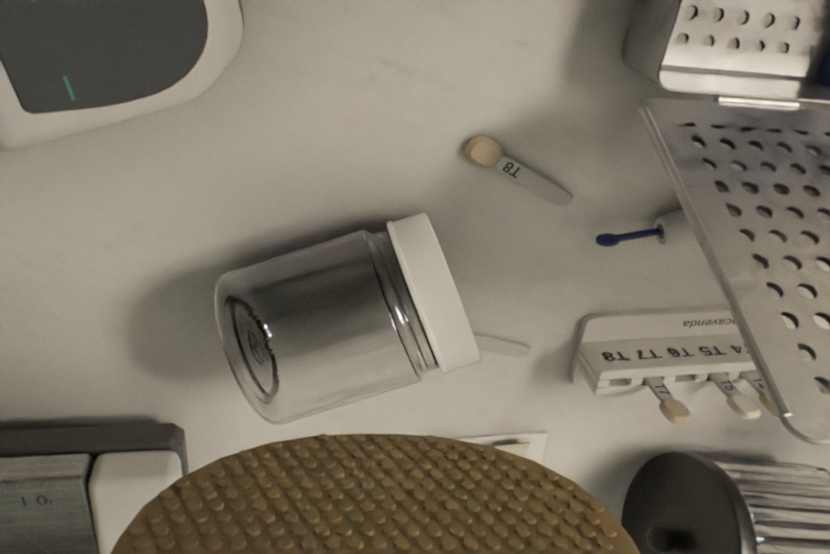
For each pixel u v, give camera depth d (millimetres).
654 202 331
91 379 335
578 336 369
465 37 276
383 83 280
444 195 312
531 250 335
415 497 153
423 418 384
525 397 387
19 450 318
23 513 310
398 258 267
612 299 359
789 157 254
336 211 308
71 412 344
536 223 327
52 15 180
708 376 362
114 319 320
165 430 334
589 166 315
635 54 276
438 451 173
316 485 156
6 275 300
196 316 326
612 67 292
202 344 334
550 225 329
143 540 135
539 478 163
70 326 318
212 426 363
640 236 327
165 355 335
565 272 345
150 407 350
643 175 322
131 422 353
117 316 319
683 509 394
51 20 180
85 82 191
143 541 134
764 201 236
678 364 352
